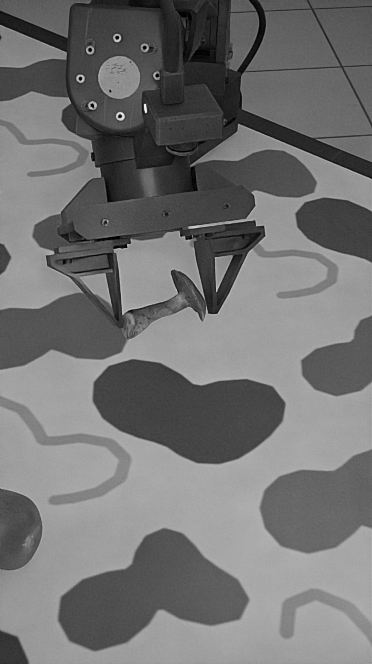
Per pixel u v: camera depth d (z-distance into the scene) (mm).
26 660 720
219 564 780
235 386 908
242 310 977
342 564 783
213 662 723
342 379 918
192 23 670
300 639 738
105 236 683
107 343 941
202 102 601
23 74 1263
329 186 1120
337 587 768
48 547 786
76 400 891
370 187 1120
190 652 728
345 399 901
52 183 1109
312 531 803
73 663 720
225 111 1151
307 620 748
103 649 728
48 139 1167
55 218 1067
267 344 946
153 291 993
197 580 769
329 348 945
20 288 990
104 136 716
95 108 638
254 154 1158
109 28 637
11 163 1132
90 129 691
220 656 726
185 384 908
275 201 1098
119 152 702
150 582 767
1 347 934
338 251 1043
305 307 983
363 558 787
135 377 913
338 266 1026
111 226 684
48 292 987
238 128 1193
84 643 730
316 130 2527
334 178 1130
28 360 923
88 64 640
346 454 858
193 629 741
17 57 1290
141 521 805
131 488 827
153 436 866
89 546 787
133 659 723
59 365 920
